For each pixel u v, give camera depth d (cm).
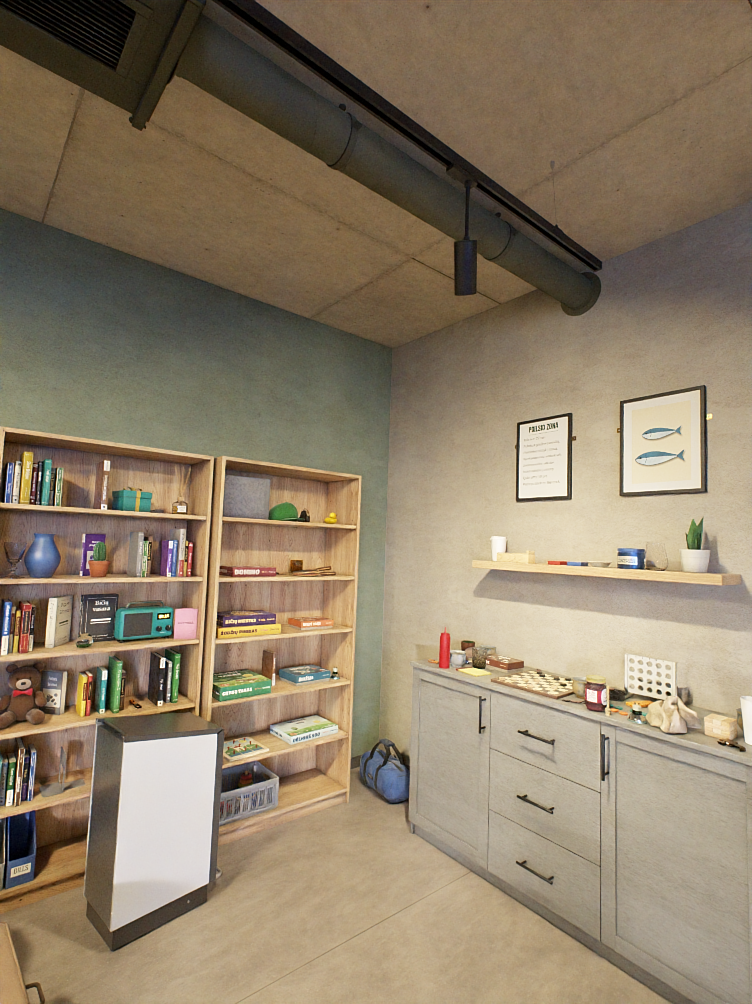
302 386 339.2
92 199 230.8
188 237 256.9
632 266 253.0
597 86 166.0
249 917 211.2
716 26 146.3
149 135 193.0
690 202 218.7
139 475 271.6
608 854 195.3
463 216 205.8
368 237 251.2
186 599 278.7
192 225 246.9
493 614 301.2
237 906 217.2
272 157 201.4
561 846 210.2
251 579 273.3
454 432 335.5
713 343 223.1
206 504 266.8
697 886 173.2
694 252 231.7
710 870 170.7
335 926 207.9
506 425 304.0
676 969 176.2
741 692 206.2
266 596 315.4
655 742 185.6
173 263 281.6
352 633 313.8
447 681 262.8
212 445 299.4
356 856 254.8
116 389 268.0
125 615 245.9
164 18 126.9
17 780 214.9
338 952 194.8
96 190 224.7
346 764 308.9
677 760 180.4
